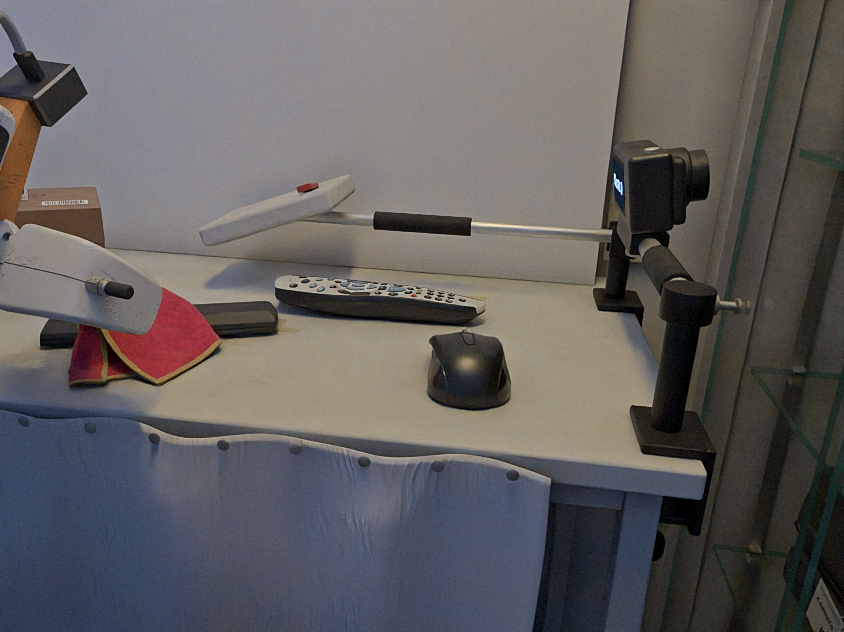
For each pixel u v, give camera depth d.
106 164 0.880
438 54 0.793
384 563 0.495
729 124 0.802
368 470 0.479
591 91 0.781
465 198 0.830
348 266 0.871
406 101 0.811
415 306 0.684
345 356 0.613
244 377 0.566
